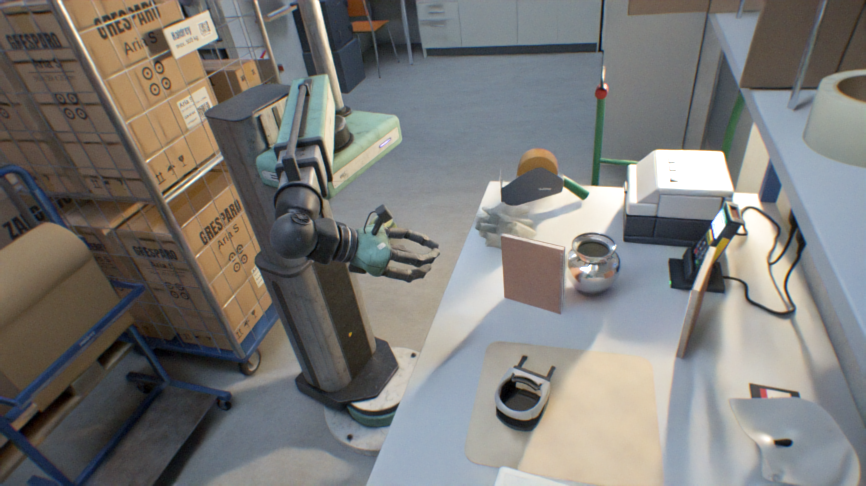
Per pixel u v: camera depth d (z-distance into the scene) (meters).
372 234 0.843
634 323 1.094
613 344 1.055
